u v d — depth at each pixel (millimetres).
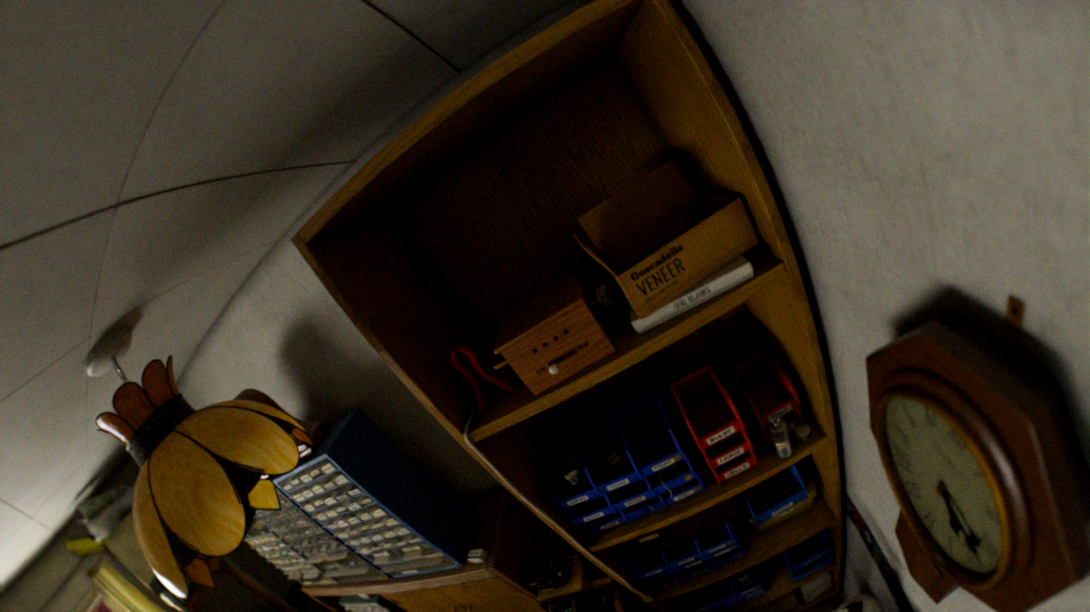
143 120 170
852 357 425
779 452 599
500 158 686
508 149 679
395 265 657
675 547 814
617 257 608
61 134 89
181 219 350
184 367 971
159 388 391
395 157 415
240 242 601
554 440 781
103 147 142
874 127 198
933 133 140
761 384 706
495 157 686
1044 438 64
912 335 196
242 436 424
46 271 137
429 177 700
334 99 429
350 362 931
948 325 198
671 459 611
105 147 145
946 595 166
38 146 73
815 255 415
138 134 176
